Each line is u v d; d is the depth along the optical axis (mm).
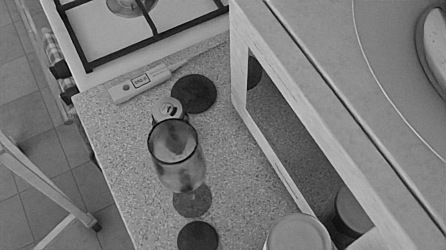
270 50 439
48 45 1249
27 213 1562
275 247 499
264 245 546
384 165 382
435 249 349
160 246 608
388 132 393
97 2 820
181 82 718
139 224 622
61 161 1648
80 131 1134
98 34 786
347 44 437
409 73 403
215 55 748
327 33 444
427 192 368
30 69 1836
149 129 689
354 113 405
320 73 429
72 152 1664
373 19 423
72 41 761
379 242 408
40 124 1720
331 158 420
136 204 635
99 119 699
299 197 585
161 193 642
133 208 633
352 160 384
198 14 802
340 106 408
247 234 613
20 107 1756
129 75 734
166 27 790
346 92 413
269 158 634
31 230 1535
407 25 430
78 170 1631
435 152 353
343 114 405
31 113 1743
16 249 1507
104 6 815
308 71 426
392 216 362
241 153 667
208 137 680
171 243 610
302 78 423
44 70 920
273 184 644
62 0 824
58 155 1660
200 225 613
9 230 1537
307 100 412
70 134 1698
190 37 779
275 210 627
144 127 690
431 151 384
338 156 403
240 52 527
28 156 1660
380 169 380
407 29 428
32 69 1836
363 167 381
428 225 358
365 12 424
